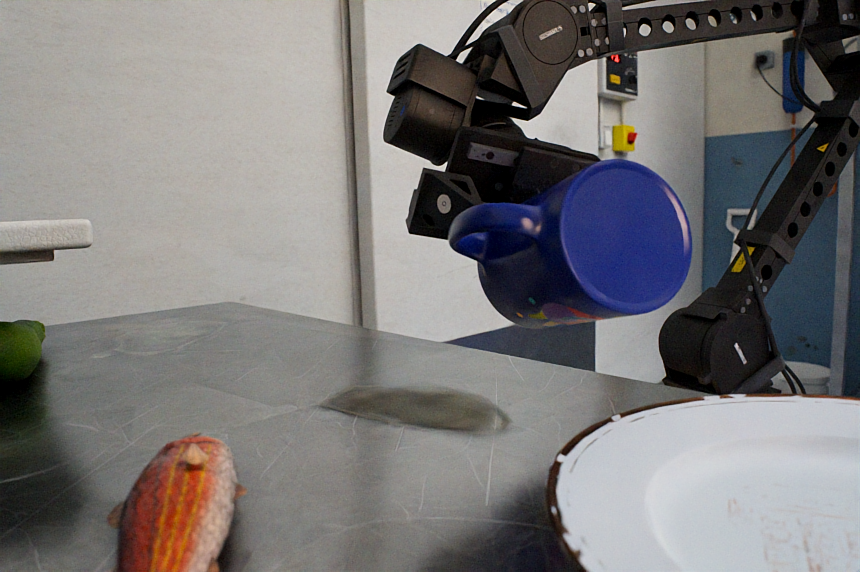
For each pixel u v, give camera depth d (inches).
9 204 41.64
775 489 9.94
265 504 10.89
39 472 12.42
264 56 53.99
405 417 15.18
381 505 10.75
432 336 66.04
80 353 23.50
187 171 50.08
